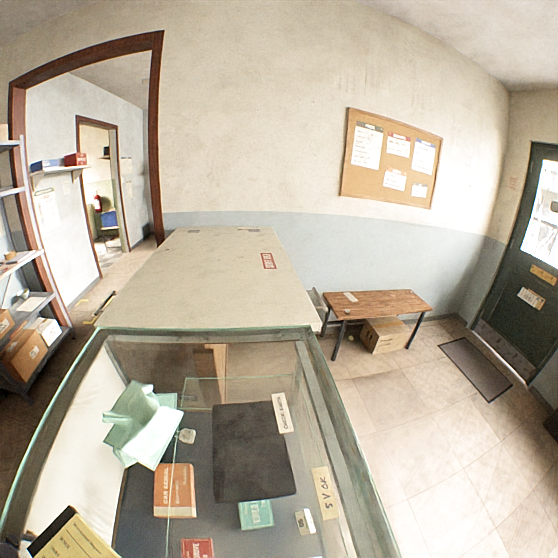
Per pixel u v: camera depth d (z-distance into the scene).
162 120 1.022
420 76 0.991
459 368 1.493
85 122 1.784
